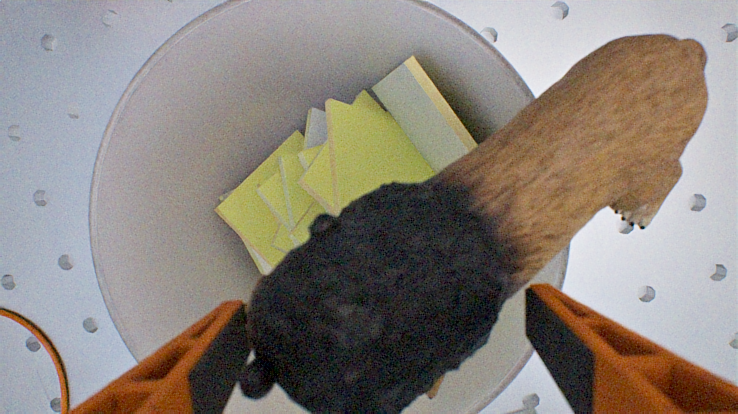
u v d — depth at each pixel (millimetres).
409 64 197
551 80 351
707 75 344
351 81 278
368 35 212
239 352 97
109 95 373
